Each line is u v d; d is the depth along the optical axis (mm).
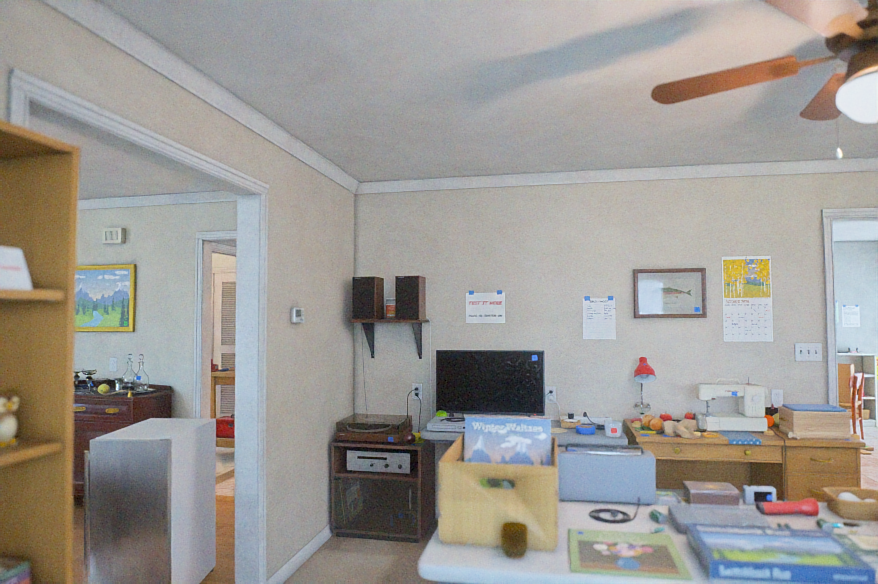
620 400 3768
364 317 3861
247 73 2283
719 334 3659
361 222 4197
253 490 2771
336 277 3840
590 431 3292
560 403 3847
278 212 3031
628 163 3660
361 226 4195
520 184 3958
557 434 3302
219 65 2205
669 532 1774
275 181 3000
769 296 3604
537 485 1655
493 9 1814
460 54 2132
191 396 4424
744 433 3207
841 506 1850
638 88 2447
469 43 2045
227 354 7190
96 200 4633
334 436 3764
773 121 2845
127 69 1934
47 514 1285
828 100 1951
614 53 2119
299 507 3226
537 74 2310
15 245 1336
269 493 2887
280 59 2162
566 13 1837
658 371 3727
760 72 1731
